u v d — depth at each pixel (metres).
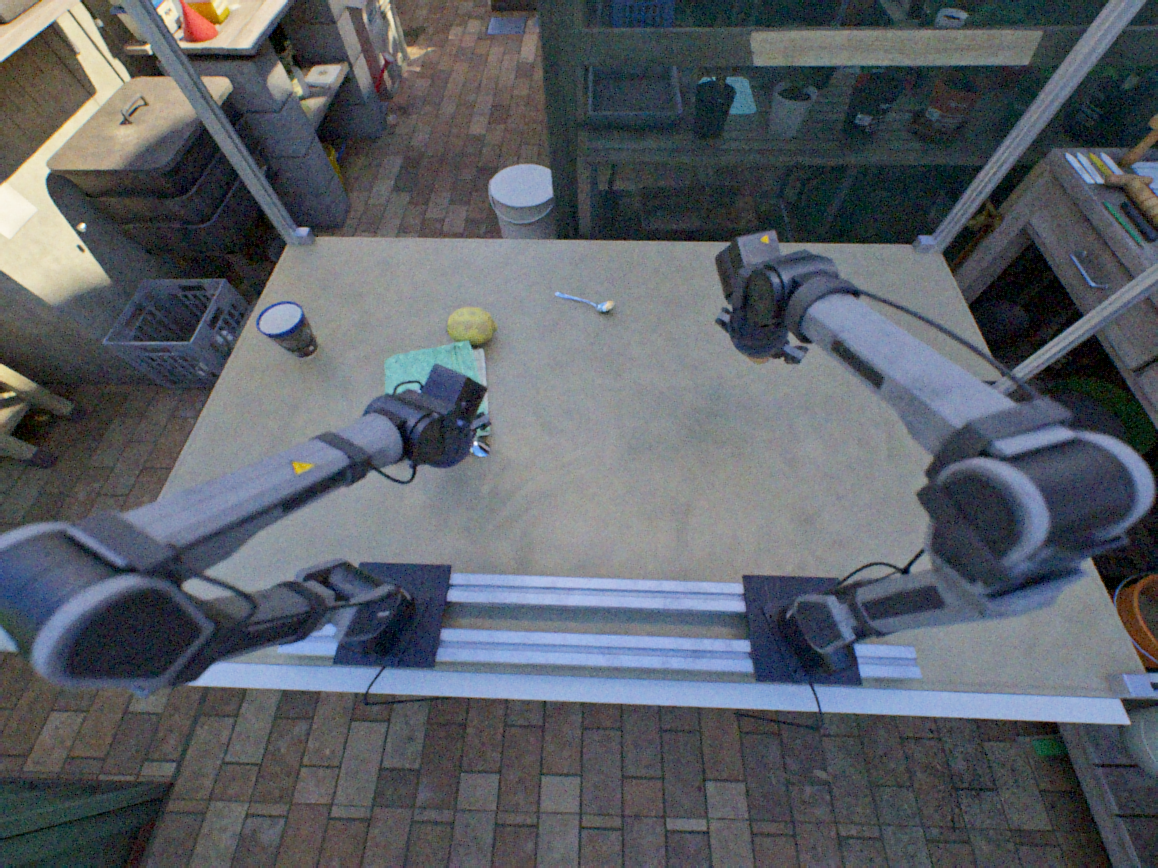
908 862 1.196
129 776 1.308
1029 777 1.279
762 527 0.741
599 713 1.366
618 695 0.633
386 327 0.955
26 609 0.234
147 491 1.728
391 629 0.594
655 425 0.834
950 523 0.298
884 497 0.762
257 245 2.276
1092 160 1.177
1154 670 1.190
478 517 0.755
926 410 0.319
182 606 0.285
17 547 0.253
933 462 0.315
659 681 0.641
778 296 0.443
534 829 1.240
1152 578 1.099
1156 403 0.989
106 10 1.698
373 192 2.582
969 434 0.288
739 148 1.324
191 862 1.216
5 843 0.935
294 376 0.897
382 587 0.519
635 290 0.996
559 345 0.926
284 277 1.029
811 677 0.592
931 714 0.618
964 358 0.897
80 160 1.471
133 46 1.728
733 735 1.336
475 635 0.632
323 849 1.225
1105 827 1.085
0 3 1.231
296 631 0.423
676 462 0.798
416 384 0.845
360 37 2.762
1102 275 1.099
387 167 2.694
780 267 0.445
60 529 0.272
